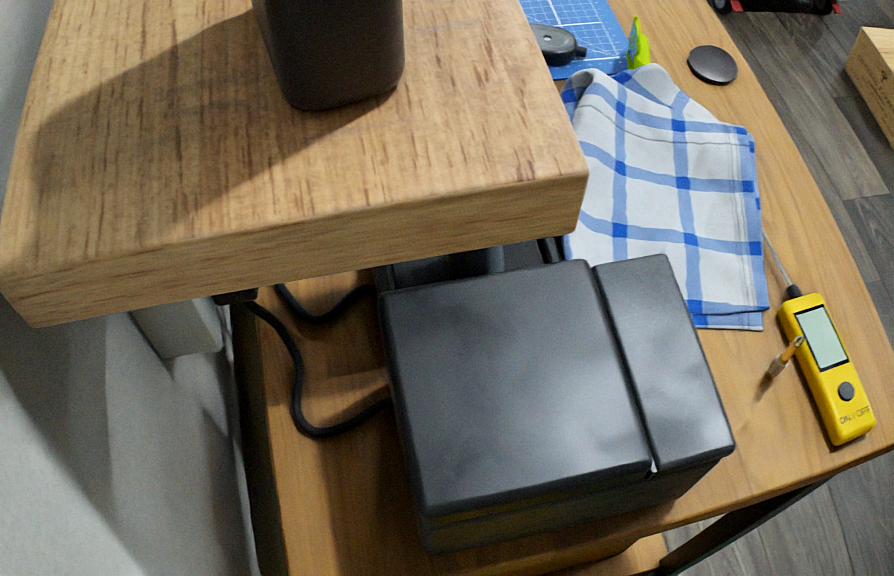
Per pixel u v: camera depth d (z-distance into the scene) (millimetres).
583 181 188
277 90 199
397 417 402
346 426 480
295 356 499
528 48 208
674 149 593
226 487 466
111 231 176
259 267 191
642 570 1025
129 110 196
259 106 196
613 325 408
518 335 390
